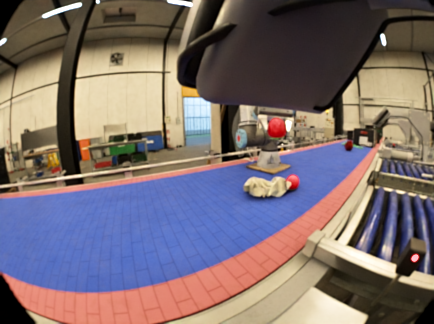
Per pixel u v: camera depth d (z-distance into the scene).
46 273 0.079
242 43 0.068
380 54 4.703
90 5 1.149
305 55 0.086
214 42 0.067
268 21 0.059
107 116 5.791
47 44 2.446
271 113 0.411
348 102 7.623
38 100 3.337
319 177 0.613
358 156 0.947
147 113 6.824
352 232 0.248
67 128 1.582
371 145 1.302
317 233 0.221
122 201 0.439
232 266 0.223
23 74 2.127
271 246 0.265
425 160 0.489
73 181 1.721
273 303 0.135
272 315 0.116
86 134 5.320
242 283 0.185
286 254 0.237
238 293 0.169
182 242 0.284
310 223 0.319
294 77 0.102
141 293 0.147
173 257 0.239
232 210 0.414
